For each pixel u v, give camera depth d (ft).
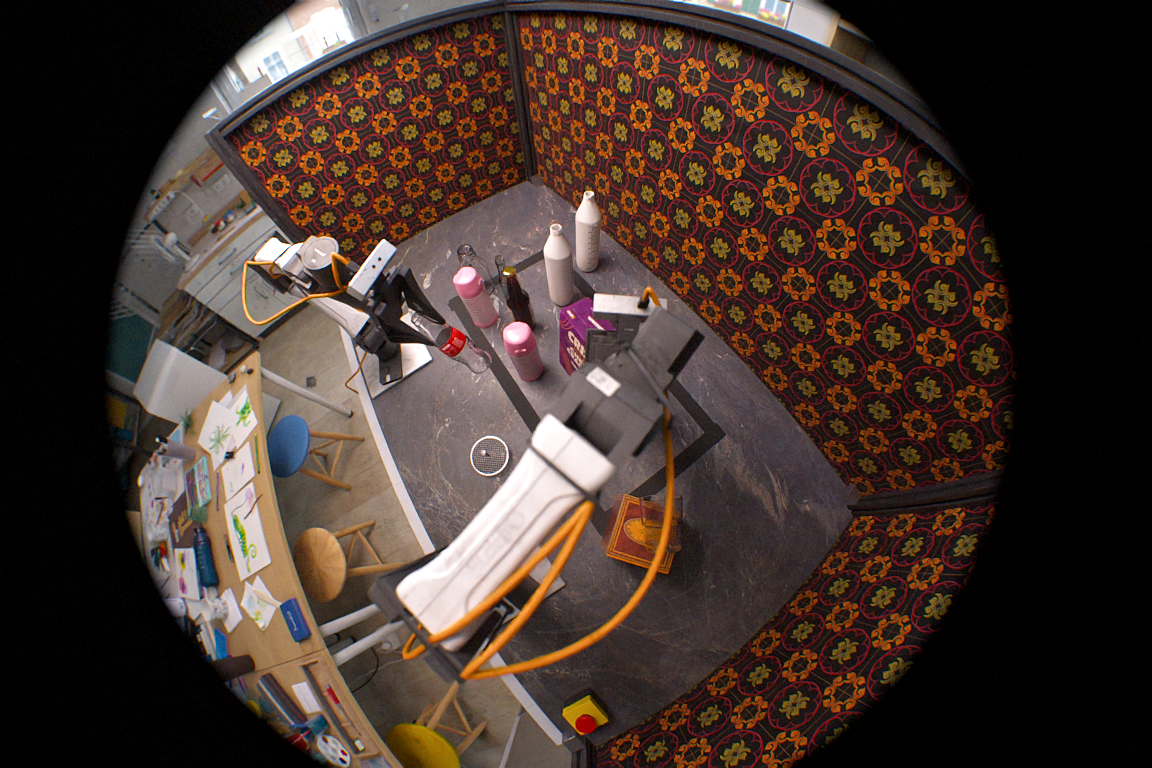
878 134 0.696
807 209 1.250
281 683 1.509
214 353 5.951
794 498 1.922
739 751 0.727
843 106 0.749
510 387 2.444
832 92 0.745
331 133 1.905
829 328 1.516
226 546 2.061
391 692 3.199
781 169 1.238
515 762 1.698
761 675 1.155
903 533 1.170
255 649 1.632
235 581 1.939
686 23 0.941
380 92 1.883
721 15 0.784
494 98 2.534
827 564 1.601
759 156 1.297
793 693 0.872
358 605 3.846
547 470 0.641
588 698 1.368
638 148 2.006
